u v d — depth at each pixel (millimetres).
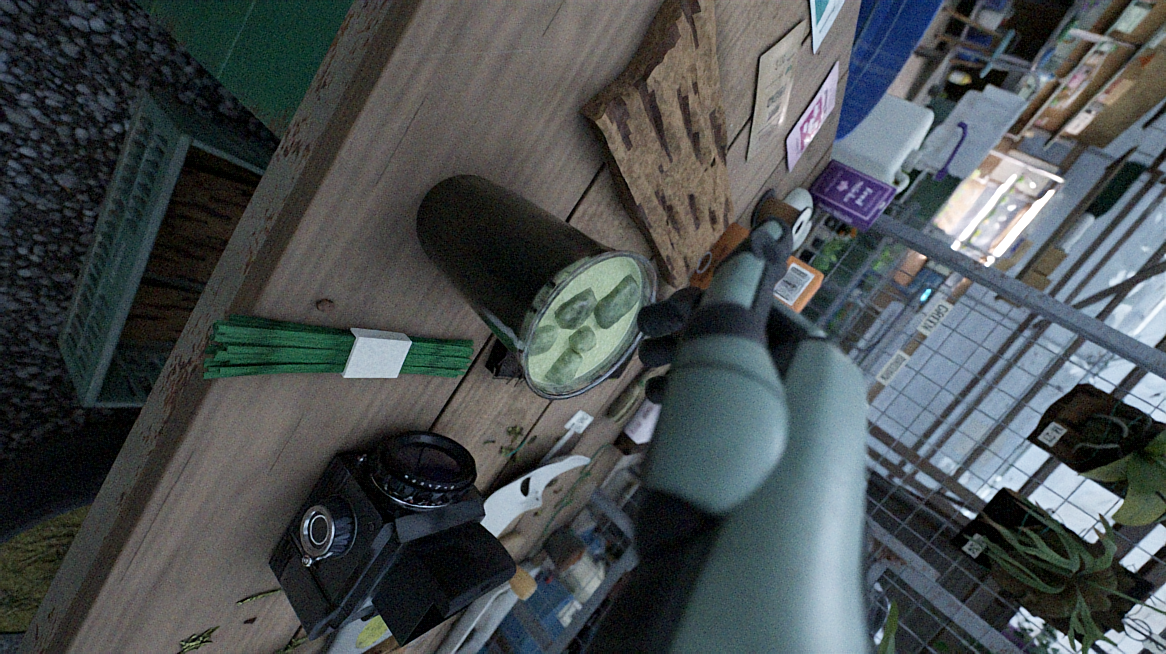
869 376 4421
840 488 61
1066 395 582
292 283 179
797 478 58
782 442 63
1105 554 458
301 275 179
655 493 63
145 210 518
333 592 241
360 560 236
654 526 58
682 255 425
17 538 562
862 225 655
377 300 214
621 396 599
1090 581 504
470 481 289
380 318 222
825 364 79
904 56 830
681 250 414
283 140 185
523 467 495
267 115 294
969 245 3838
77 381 586
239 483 219
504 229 175
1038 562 512
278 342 182
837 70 468
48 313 608
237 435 202
